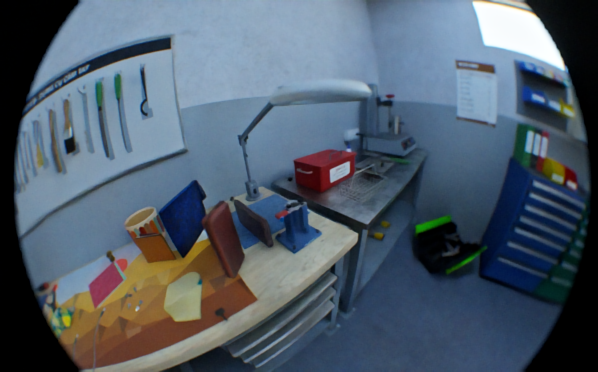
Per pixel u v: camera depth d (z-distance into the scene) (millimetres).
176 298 309
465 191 1256
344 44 1114
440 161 1404
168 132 557
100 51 202
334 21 971
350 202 714
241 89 737
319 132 1181
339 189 770
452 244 1290
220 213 360
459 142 1182
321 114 1149
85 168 308
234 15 550
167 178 612
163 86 478
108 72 275
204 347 221
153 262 423
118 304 230
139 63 363
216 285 374
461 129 1124
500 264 651
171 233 419
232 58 648
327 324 762
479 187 1118
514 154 695
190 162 673
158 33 365
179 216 462
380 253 1205
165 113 524
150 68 408
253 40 676
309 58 942
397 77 1419
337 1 915
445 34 812
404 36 1130
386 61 1419
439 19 759
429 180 1563
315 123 1133
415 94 1358
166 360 155
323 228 576
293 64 883
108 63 256
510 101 608
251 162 893
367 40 1312
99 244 386
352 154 913
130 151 456
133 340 159
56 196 188
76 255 271
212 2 444
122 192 468
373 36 1365
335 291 545
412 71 1269
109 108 337
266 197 819
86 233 331
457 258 971
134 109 422
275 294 356
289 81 904
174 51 446
